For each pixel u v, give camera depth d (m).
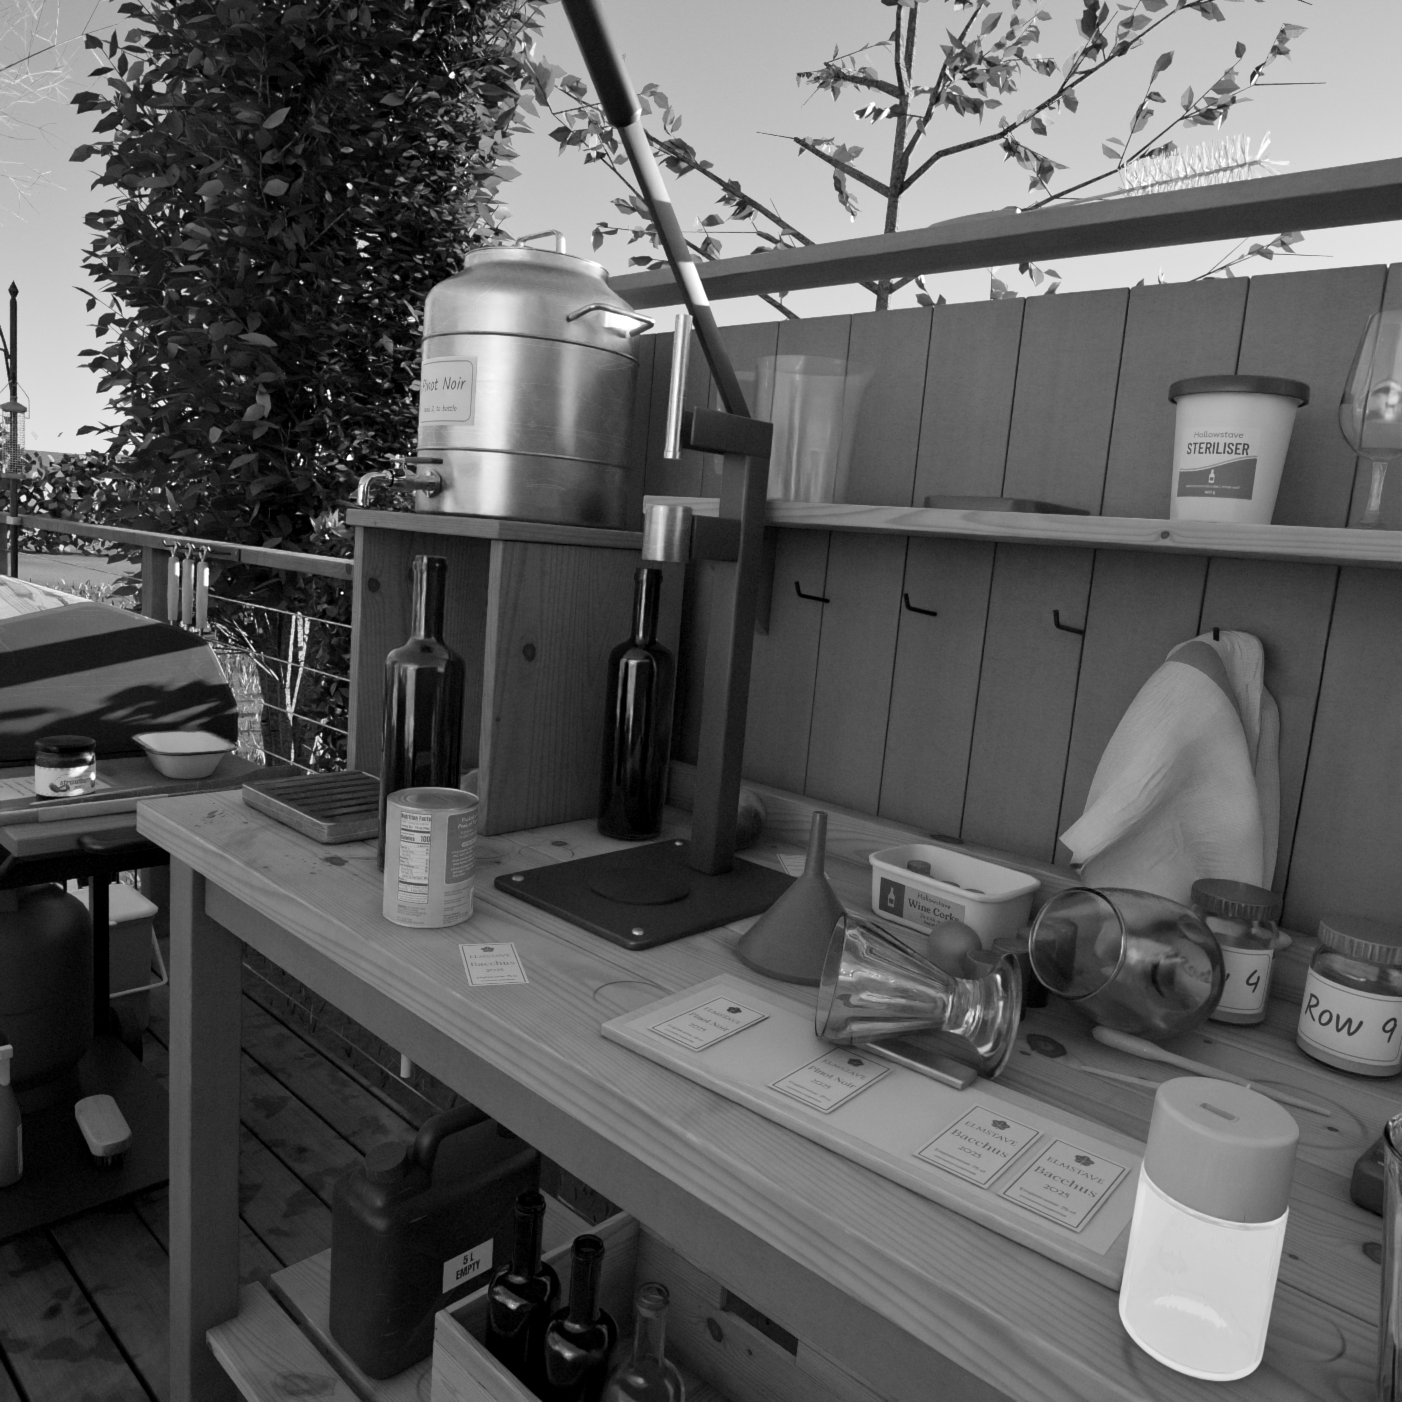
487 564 1.427
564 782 1.216
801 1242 0.549
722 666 1.023
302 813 1.091
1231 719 0.843
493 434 1.158
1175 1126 0.444
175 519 3.952
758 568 1.024
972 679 1.092
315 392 3.598
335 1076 2.260
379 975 0.827
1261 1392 0.439
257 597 3.839
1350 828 0.865
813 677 1.231
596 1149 0.727
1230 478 0.793
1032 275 3.413
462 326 1.155
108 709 1.522
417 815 0.859
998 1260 0.513
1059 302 1.009
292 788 1.192
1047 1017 0.801
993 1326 0.475
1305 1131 0.659
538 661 1.159
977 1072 0.704
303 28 3.355
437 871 0.868
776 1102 0.627
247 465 3.703
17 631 1.421
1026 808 1.059
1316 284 0.861
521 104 3.887
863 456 1.169
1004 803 1.075
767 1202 0.564
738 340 1.282
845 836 1.170
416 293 3.603
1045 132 3.013
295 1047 2.368
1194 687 0.851
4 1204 1.600
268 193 3.406
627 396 1.236
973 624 1.088
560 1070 0.678
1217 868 0.865
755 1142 0.599
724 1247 0.648
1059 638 1.027
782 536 1.251
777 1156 0.587
